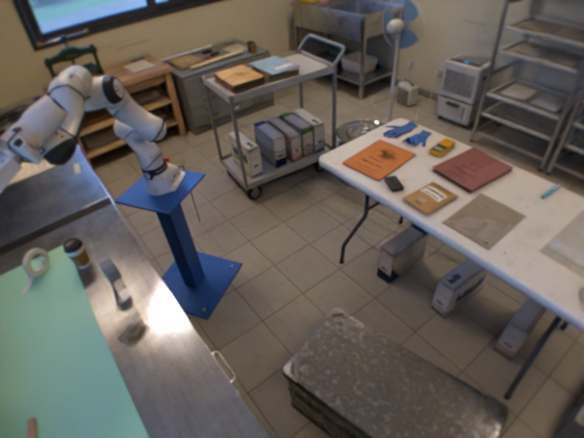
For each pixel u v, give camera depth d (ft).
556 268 4.375
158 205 5.845
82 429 2.893
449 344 6.373
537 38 9.745
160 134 5.346
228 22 13.533
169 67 11.163
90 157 11.182
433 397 4.636
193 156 11.690
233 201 9.817
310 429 5.540
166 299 3.837
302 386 4.895
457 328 6.587
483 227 4.972
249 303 7.361
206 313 7.209
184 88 11.546
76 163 6.089
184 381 3.163
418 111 12.812
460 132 11.579
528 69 10.329
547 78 10.025
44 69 10.751
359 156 6.440
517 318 5.687
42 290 4.039
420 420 4.445
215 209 9.631
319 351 5.245
